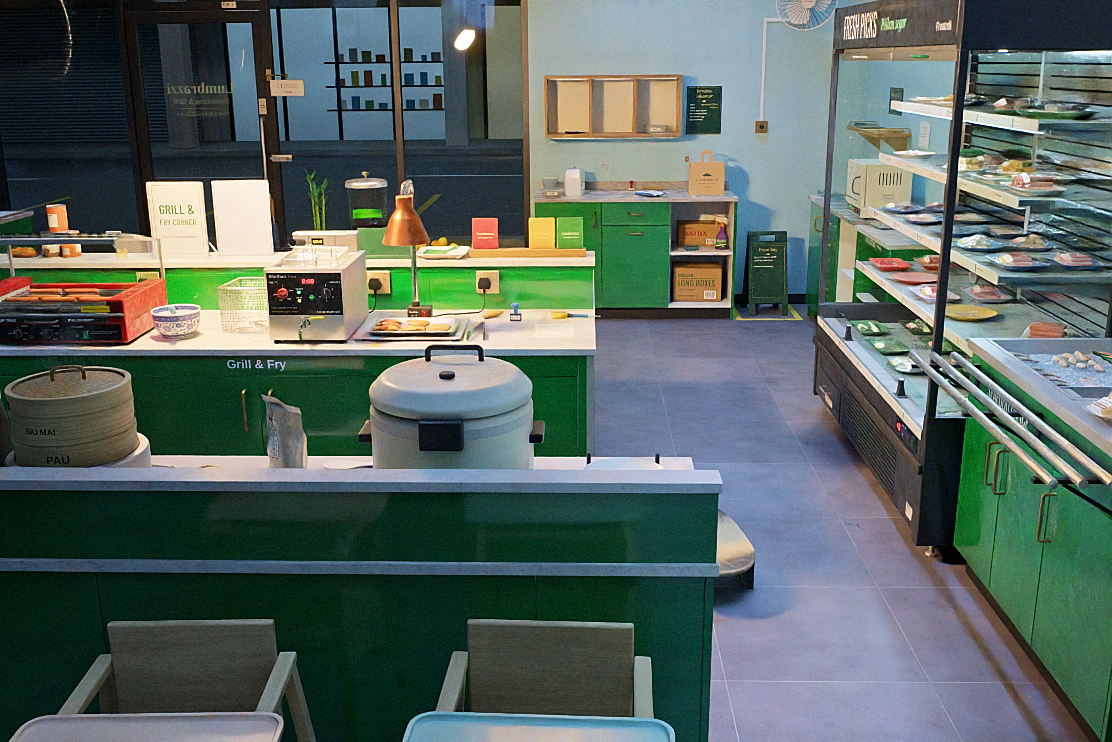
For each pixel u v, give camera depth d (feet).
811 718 9.883
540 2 24.859
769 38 24.904
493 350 12.191
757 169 25.725
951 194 11.676
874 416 14.451
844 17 16.355
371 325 12.878
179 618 7.196
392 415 7.396
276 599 7.132
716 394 19.478
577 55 25.152
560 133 25.219
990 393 11.436
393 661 7.229
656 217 24.373
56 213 14.169
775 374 20.674
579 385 12.310
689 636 7.104
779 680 10.496
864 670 10.650
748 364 21.368
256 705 6.577
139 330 12.738
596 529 6.904
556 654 6.426
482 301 14.024
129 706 6.563
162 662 6.485
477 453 7.328
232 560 7.048
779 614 11.745
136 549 7.053
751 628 11.463
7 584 7.171
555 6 24.871
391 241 12.455
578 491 6.808
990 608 11.819
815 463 16.114
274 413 8.002
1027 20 11.164
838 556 13.098
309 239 13.216
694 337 23.481
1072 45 11.216
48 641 7.279
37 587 7.170
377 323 12.934
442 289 13.998
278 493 6.910
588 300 13.973
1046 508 10.027
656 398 19.282
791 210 25.961
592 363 12.230
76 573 7.131
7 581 7.165
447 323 13.148
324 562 7.010
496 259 13.931
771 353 22.148
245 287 12.805
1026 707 10.007
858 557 13.066
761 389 19.746
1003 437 9.257
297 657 7.246
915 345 16.756
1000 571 11.149
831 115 17.369
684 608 7.049
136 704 6.561
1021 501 10.610
